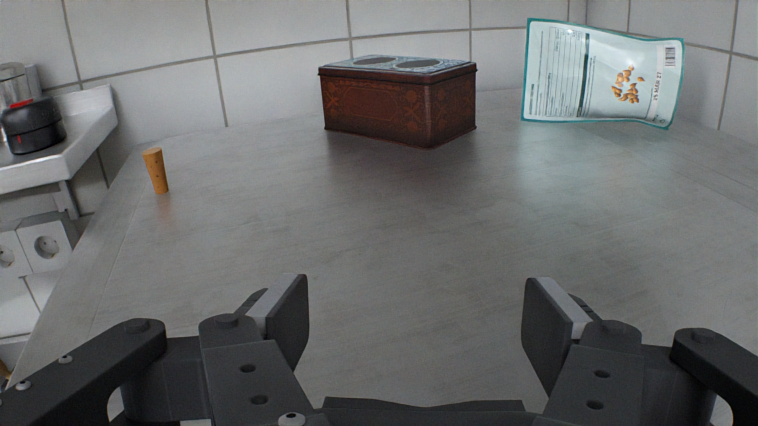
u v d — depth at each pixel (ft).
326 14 2.099
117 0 1.786
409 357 0.737
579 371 0.205
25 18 1.673
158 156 1.376
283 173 1.511
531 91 1.816
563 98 1.765
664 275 0.868
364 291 0.908
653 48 1.571
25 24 1.684
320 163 1.571
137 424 0.277
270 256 1.047
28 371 0.712
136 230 1.208
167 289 0.945
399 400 0.657
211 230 1.180
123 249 1.114
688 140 1.608
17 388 0.196
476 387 0.667
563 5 2.425
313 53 2.161
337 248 1.062
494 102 2.202
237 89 2.125
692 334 0.264
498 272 0.934
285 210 1.259
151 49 1.924
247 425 0.166
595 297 0.831
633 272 0.889
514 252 0.997
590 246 0.993
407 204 1.245
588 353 0.223
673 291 0.819
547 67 1.754
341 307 0.867
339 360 0.740
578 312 0.330
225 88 2.106
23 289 2.167
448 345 0.755
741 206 1.103
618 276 0.883
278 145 1.788
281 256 1.045
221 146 1.841
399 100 1.615
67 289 0.955
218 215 1.259
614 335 0.279
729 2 1.579
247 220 1.219
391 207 1.234
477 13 2.308
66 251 2.022
